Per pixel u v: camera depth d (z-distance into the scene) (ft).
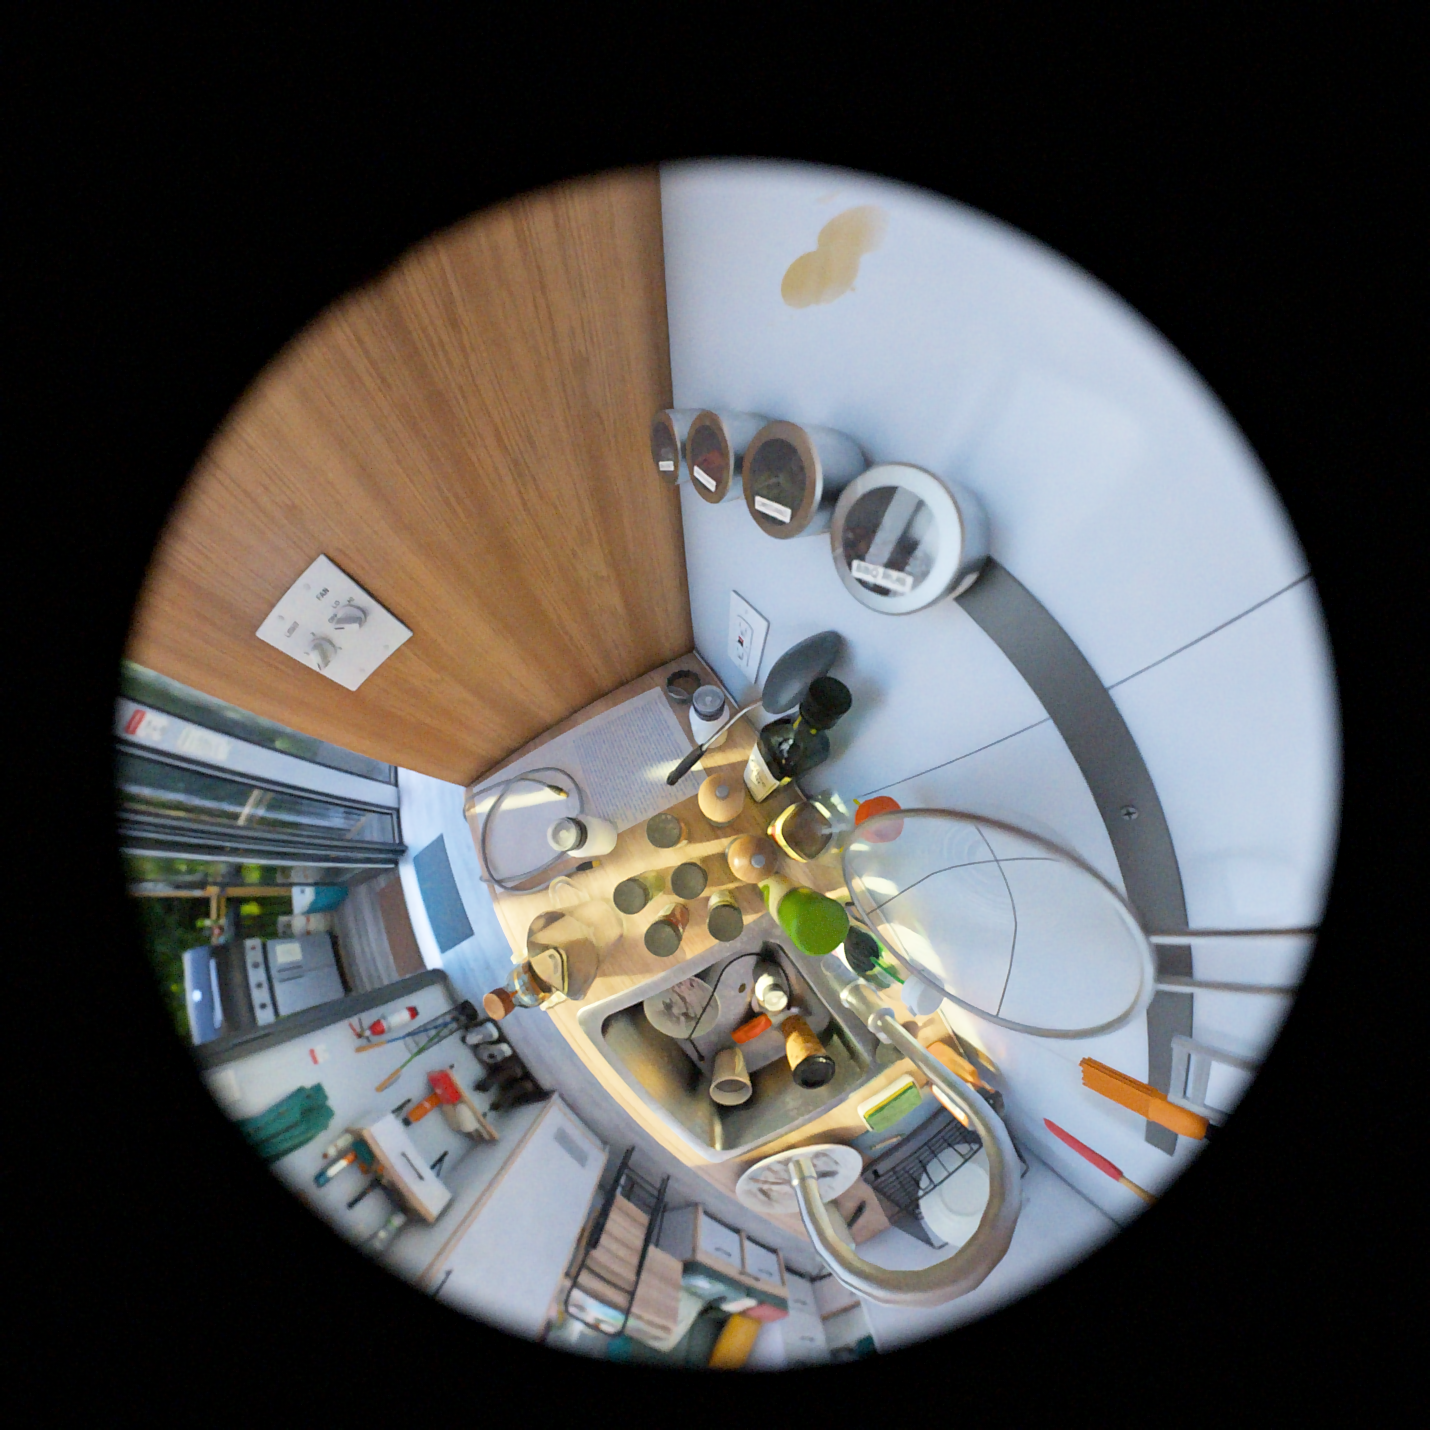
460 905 3.382
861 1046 0.882
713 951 1.067
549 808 1.248
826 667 0.559
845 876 0.513
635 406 0.344
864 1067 0.854
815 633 0.639
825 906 0.558
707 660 1.524
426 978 2.410
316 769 1.871
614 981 0.991
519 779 1.262
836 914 0.552
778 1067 1.161
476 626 0.663
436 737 0.862
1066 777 0.234
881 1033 0.753
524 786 1.277
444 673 0.694
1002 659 0.271
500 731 1.148
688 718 1.445
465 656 0.716
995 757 0.355
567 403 0.263
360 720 0.501
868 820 0.372
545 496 0.465
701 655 1.567
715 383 0.263
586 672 1.240
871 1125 0.641
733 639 1.040
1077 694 0.178
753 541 0.596
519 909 1.062
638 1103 0.734
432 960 2.874
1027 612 0.196
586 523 0.619
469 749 1.073
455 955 3.033
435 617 0.523
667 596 1.120
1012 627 0.226
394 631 0.431
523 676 0.996
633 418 0.376
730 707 1.477
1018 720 0.287
